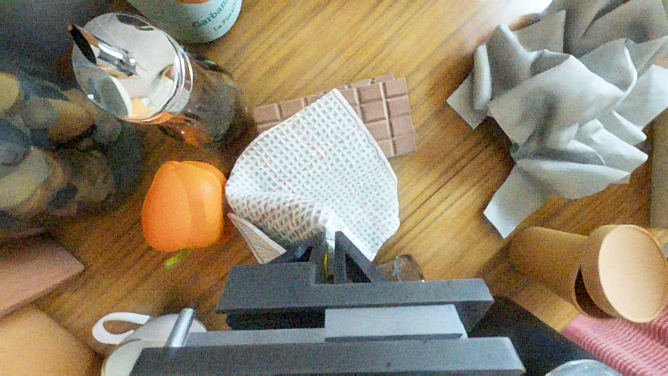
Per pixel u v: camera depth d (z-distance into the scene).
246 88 0.254
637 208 0.305
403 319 0.070
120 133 0.251
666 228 0.294
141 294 0.275
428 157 0.277
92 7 0.235
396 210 0.266
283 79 0.255
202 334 0.076
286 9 0.246
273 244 0.160
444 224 0.290
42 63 0.241
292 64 0.254
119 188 0.258
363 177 0.256
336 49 0.255
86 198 0.213
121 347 0.234
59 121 0.191
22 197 0.158
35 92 0.183
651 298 0.208
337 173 0.244
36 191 0.168
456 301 0.070
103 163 0.228
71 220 0.259
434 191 0.283
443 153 0.278
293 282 0.079
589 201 0.299
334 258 0.115
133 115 0.139
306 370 0.060
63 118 0.192
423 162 0.278
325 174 0.242
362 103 0.238
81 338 0.277
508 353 0.059
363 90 0.235
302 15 0.248
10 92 0.154
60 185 0.183
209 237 0.213
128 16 0.132
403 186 0.280
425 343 0.062
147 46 0.133
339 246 0.121
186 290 0.278
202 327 0.266
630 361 0.897
